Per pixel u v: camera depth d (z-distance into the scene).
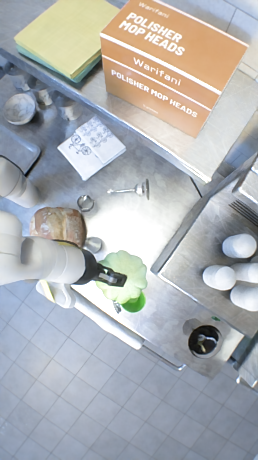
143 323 0.887
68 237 0.842
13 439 1.575
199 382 1.690
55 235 0.827
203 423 1.642
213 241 0.703
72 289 0.972
